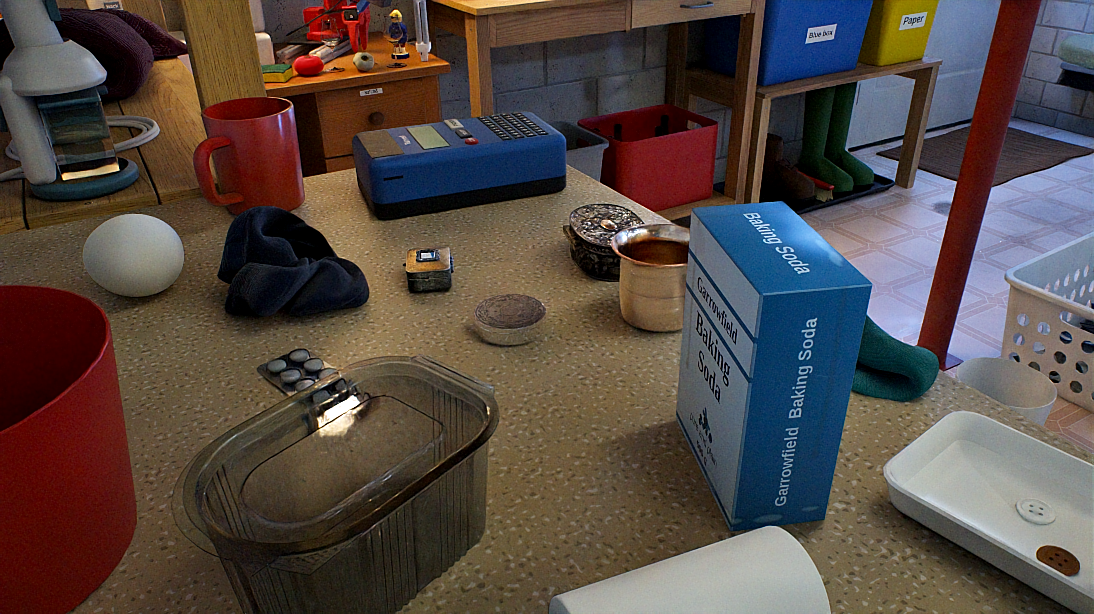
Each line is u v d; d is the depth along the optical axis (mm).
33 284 656
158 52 1395
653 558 392
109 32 1173
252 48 834
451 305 613
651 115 2897
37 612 353
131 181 902
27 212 843
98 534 370
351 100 1936
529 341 563
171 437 480
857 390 504
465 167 759
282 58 1983
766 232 389
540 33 2158
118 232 597
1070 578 346
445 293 630
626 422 485
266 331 585
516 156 773
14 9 796
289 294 575
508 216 761
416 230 736
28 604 348
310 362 534
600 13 2223
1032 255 2696
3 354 425
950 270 2005
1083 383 1936
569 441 470
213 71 825
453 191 765
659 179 2653
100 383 354
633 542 401
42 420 321
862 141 3652
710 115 3142
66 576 358
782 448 380
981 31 3749
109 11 1410
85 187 863
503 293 629
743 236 385
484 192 778
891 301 2442
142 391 521
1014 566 366
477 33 2070
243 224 603
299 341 572
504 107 2683
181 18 812
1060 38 3761
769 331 346
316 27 2063
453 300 620
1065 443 461
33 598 348
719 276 385
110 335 373
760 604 311
